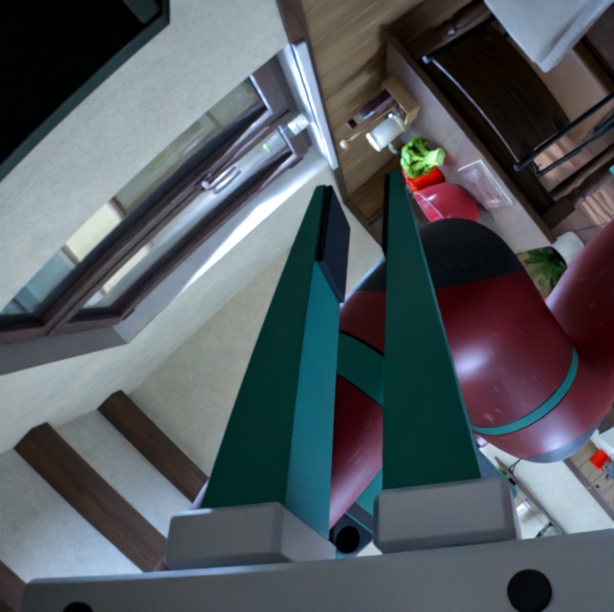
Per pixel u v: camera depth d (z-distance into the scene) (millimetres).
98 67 456
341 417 394
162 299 2599
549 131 1323
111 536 2555
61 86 453
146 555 2605
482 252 462
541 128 1314
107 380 2896
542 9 572
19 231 1049
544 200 1795
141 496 3071
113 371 2837
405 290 134
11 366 1678
